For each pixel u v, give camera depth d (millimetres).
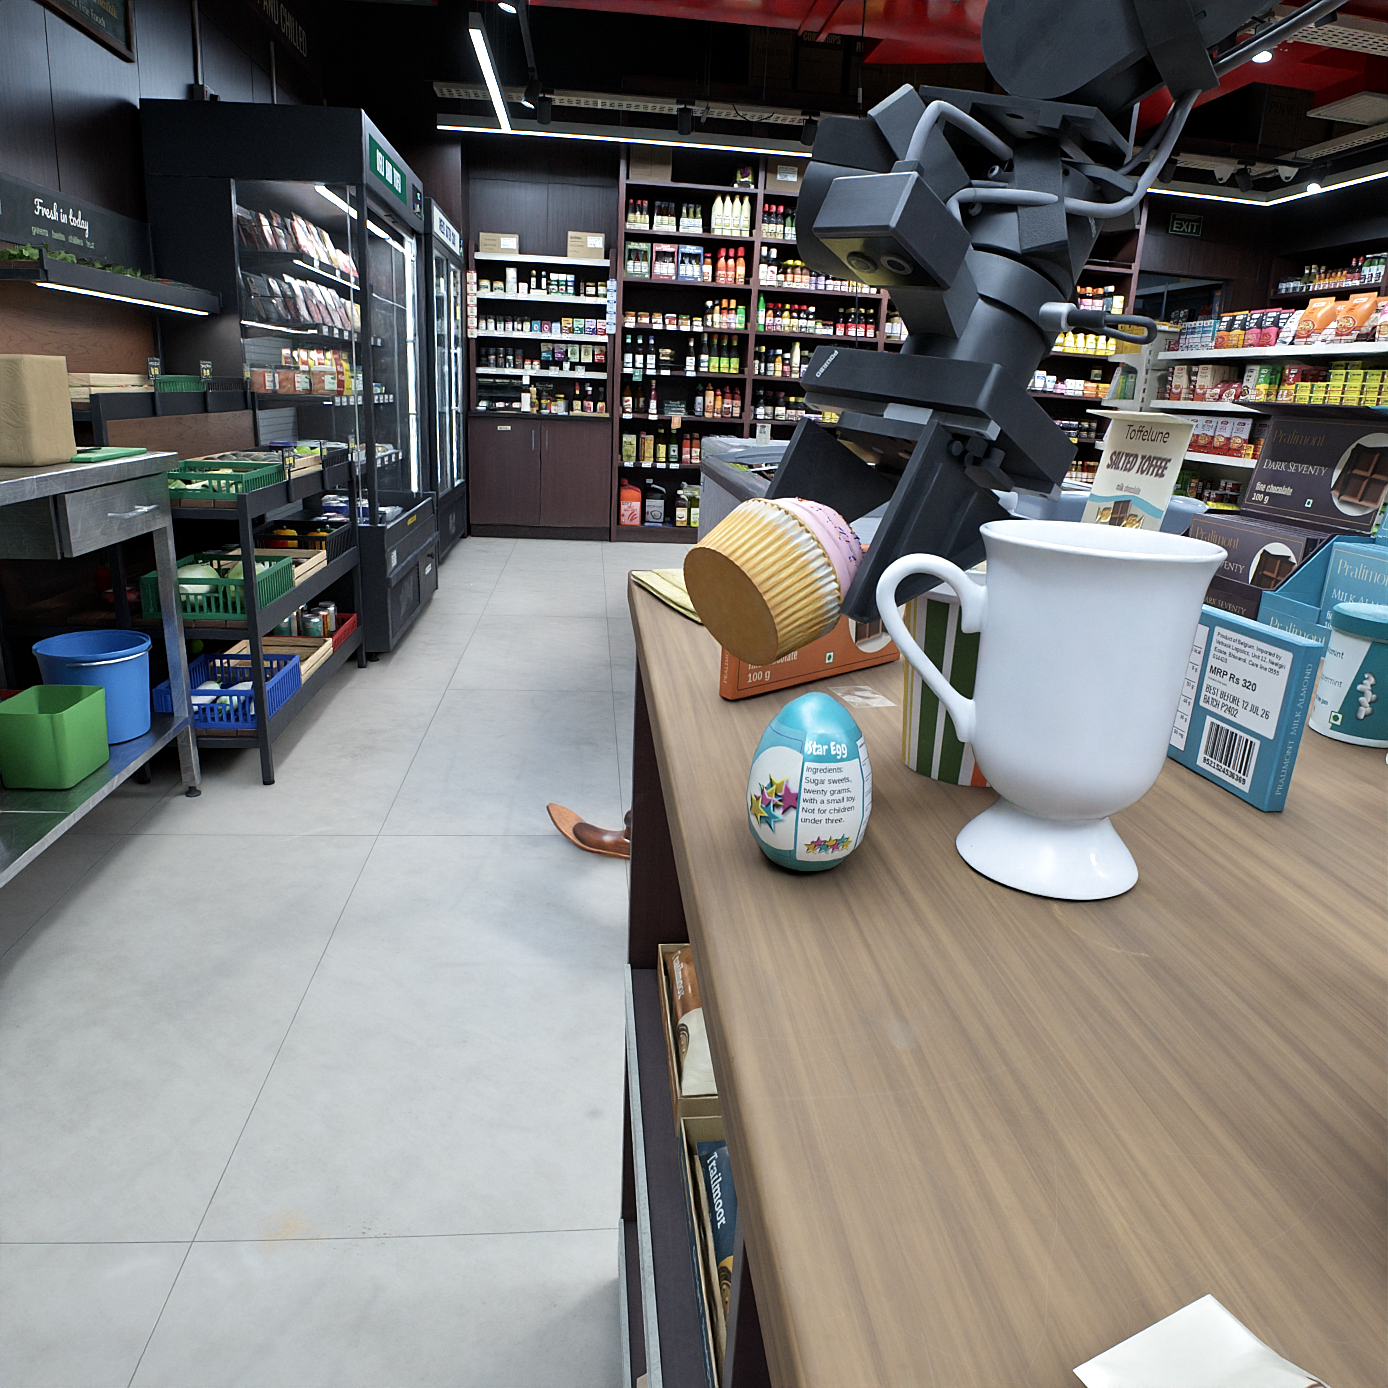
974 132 372
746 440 5007
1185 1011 276
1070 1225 200
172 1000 1670
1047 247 373
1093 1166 217
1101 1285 186
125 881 2050
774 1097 235
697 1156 770
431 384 5226
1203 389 4753
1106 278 7143
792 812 327
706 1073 807
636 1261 1078
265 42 4291
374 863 2196
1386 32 3798
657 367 7025
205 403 2916
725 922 313
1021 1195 208
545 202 6613
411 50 5844
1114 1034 265
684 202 6701
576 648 4097
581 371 6758
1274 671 414
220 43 3767
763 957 294
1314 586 779
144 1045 1551
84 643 2293
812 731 326
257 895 2030
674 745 468
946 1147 221
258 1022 1629
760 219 6421
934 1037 260
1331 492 834
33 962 1746
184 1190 1275
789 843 332
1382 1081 248
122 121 2997
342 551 3371
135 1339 1062
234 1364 1045
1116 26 348
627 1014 943
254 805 2454
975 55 5104
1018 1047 258
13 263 2157
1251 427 4595
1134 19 345
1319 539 789
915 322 391
